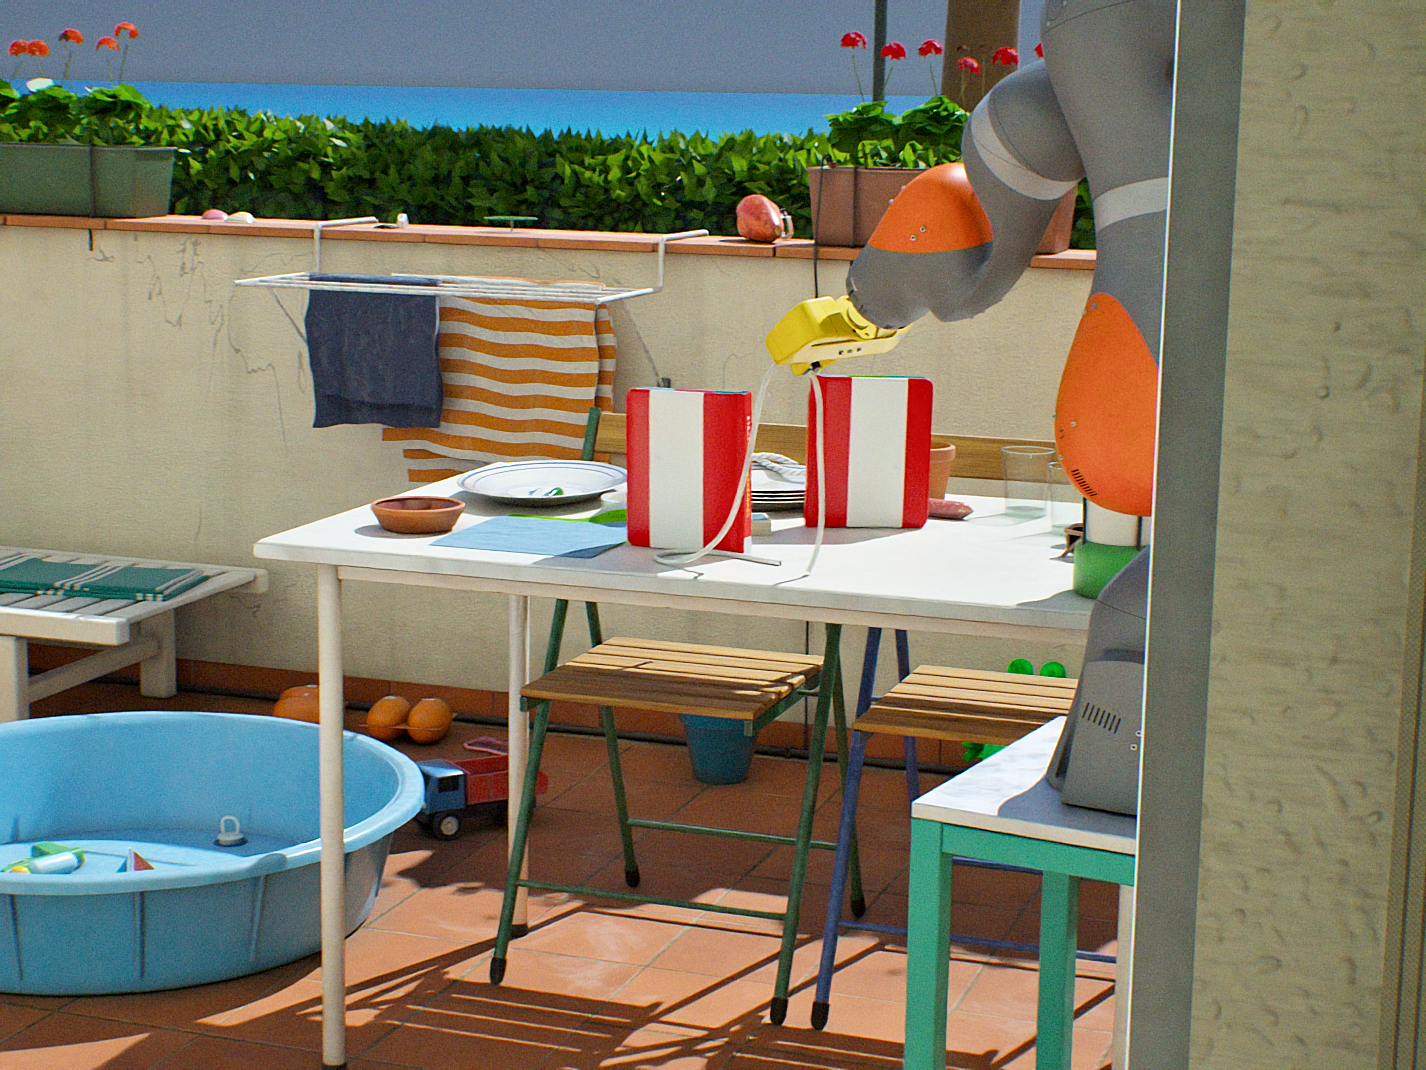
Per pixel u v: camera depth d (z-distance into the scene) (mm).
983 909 4051
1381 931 951
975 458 3671
